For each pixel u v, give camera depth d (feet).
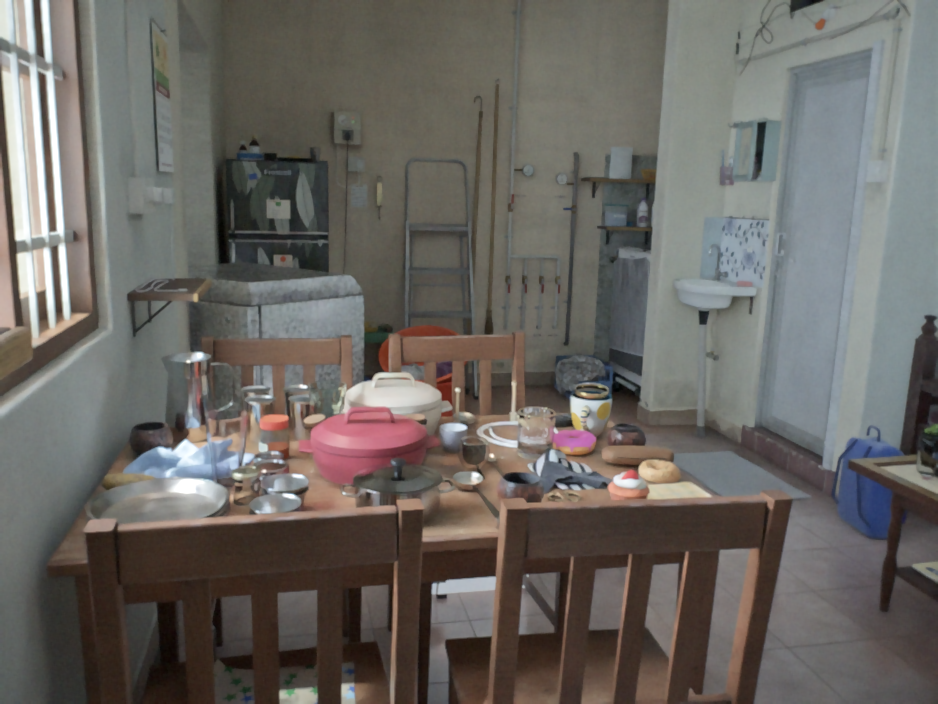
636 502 3.605
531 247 18.116
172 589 4.357
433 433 6.226
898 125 10.720
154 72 7.847
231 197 14.049
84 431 5.176
